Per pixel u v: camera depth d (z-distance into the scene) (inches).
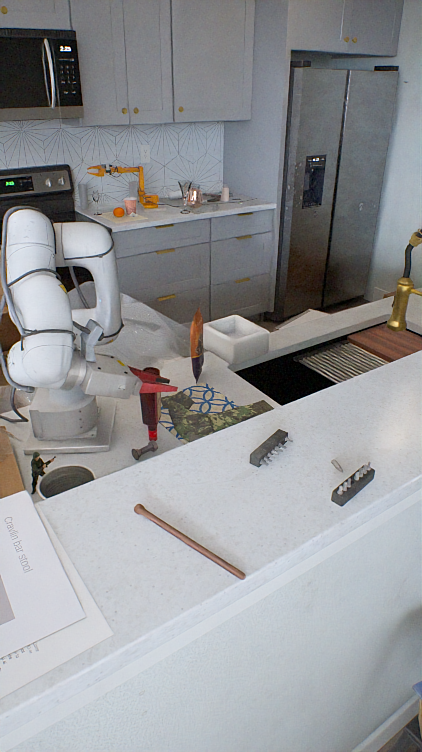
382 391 34.82
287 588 27.32
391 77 135.78
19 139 118.60
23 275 31.53
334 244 150.41
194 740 29.03
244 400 52.29
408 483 26.87
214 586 21.25
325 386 70.31
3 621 19.61
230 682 28.35
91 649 18.78
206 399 52.12
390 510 28.96
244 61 128.13
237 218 133.16
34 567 21.88
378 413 32.50
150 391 37.73
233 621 25.56
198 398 52.27
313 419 31.89
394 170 151.45
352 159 140.33
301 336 65.49
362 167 143.74
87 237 36.24
